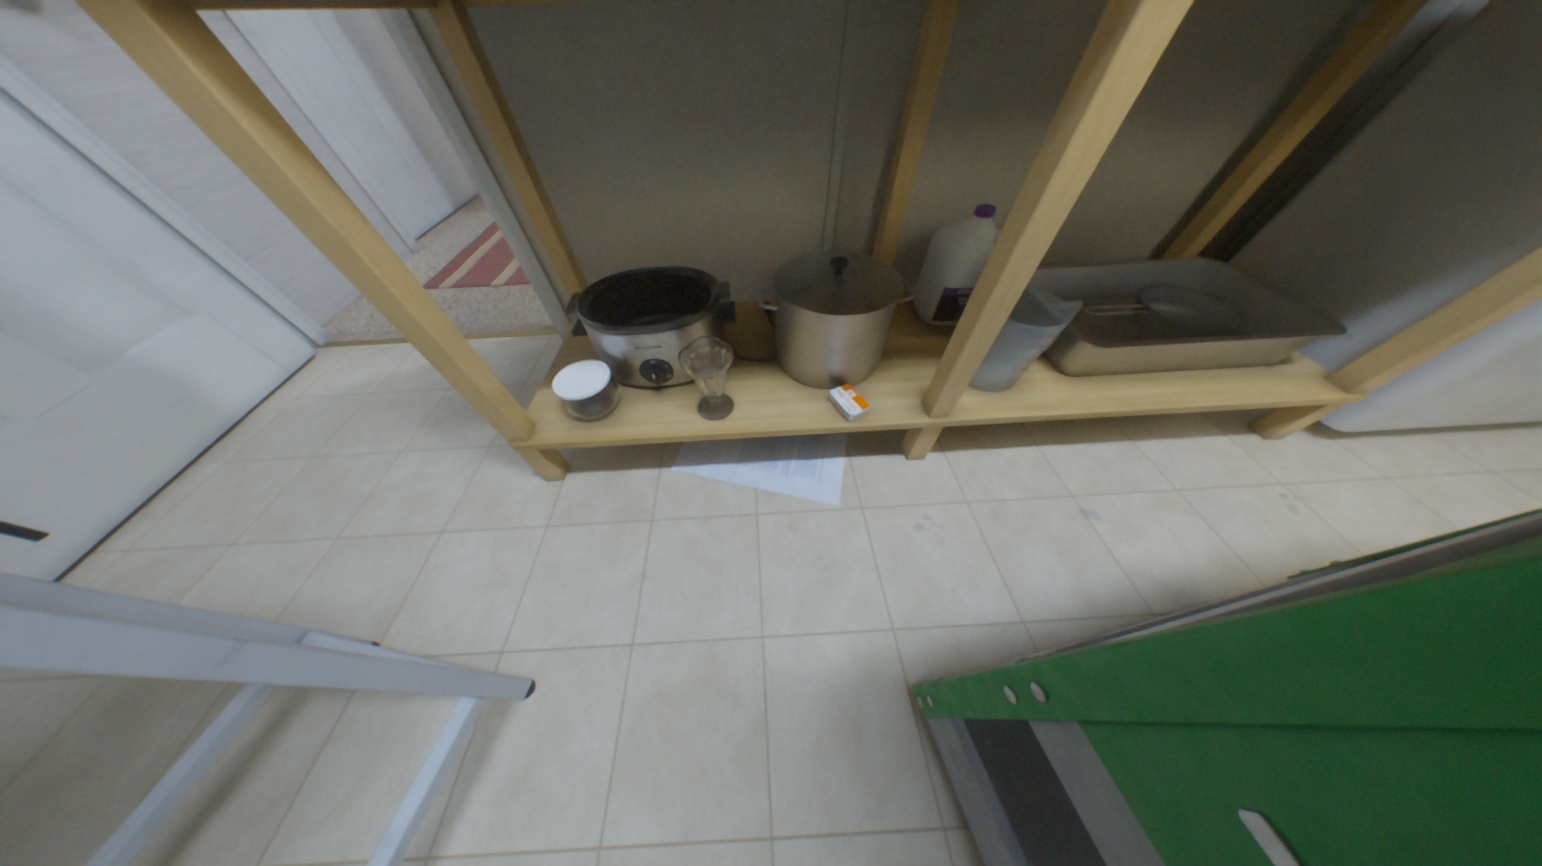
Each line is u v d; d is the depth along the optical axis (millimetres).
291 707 575
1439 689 107
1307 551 672
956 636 605
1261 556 670
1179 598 629
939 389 664
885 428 718
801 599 651
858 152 833
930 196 911
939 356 834
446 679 422
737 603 651
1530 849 100
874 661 586
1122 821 230
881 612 633
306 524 787
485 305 1360
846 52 702
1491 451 795
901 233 979
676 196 886
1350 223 758
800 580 673
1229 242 1040
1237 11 686
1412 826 118
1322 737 134
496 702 570
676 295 851
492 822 485
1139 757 204
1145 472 794
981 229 767
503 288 1445
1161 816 198
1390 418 757
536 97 736
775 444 881
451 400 1028
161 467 855
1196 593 633
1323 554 668
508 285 1455
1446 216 653
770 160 837
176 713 576
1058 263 1067
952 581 661
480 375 600
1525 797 99
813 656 594
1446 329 609
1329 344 795
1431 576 108
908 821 471
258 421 1002
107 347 799
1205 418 885
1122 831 232
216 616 442
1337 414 789
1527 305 562
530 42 676
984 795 376
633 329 665
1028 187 429
